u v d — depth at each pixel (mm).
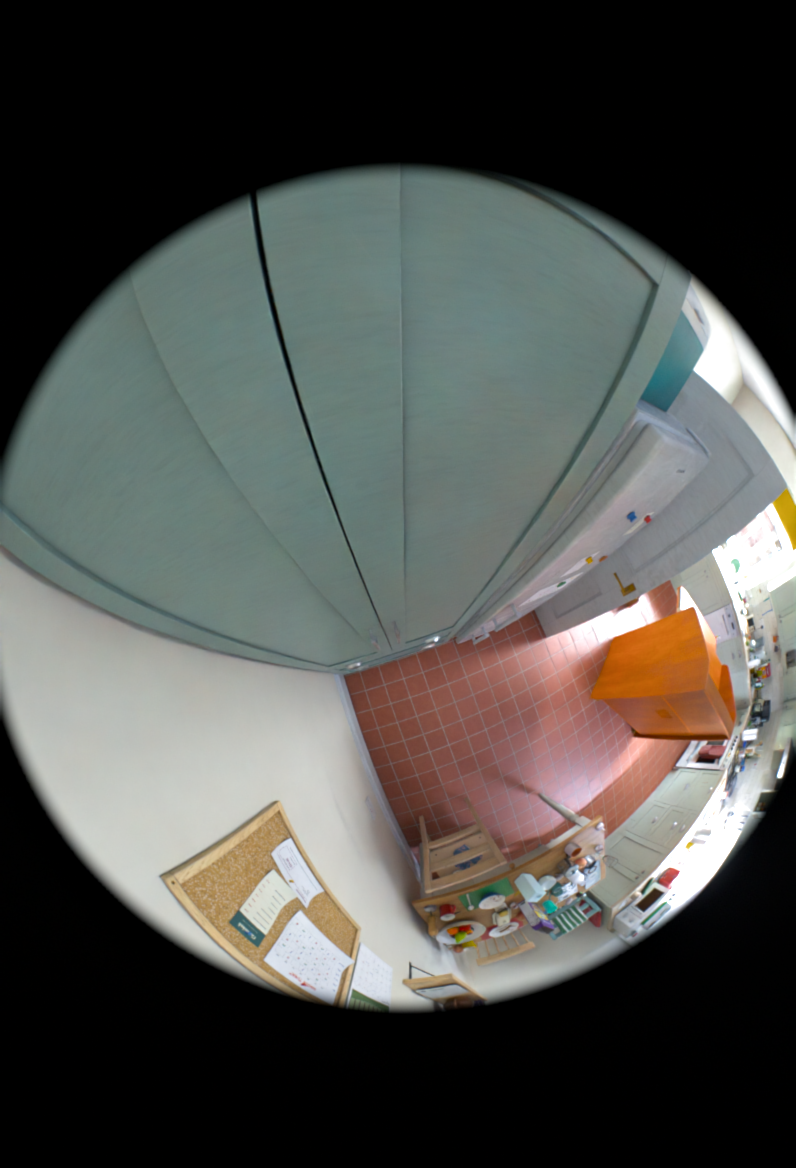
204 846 145
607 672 1575
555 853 593
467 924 359
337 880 369
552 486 315
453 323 93
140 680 226
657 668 1005
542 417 187
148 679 246
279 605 382
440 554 414
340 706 1422
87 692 103
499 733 1554
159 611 241
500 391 154
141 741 171
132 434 67
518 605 1001
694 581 1594
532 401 166
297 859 308
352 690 1695
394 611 601
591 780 1290
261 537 228
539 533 451
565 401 167
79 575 97
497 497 306
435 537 356
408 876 823
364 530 273
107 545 113
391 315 79
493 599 983
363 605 492
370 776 1296
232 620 366
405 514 284
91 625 145
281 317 61
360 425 151
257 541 230
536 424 195
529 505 350
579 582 1328
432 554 404
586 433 215
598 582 1145
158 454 95
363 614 544
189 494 140
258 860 217
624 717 1376
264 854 246
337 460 174
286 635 529
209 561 220
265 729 572
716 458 258
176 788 185
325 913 197
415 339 103
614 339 83
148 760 164
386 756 1504
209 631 362
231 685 507
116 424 51
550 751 1459
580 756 1406
